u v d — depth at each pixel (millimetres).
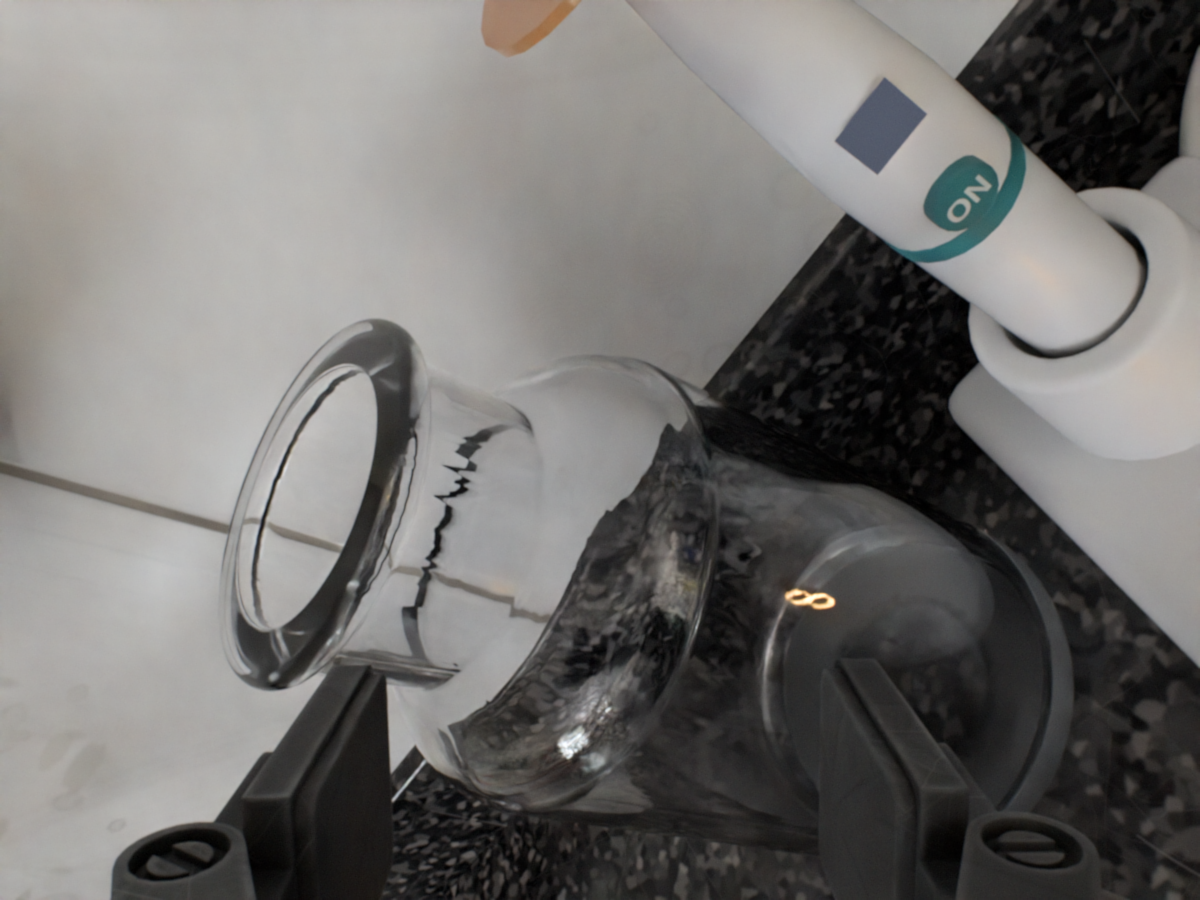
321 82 232
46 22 209
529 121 253
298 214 249
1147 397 222
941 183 180
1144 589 236
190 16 216
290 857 109
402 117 242
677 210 282
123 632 309
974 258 198
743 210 289
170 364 261
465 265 271
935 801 109
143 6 212
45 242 234
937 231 191
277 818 109
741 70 162
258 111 232
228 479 288
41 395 256
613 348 303
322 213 250
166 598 306
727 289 304
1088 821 255
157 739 340
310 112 235
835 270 301
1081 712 265
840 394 333
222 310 257
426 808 397
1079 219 204
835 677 141
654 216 281
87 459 270
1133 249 222
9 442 260
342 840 122
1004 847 104
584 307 291
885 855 115
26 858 354
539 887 398
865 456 344
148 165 231
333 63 230
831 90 166
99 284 244
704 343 314
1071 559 280
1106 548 245
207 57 222
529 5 237
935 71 177
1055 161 303
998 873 98
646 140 266
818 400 332
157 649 317
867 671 140
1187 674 249
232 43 222
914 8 269
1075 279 208
